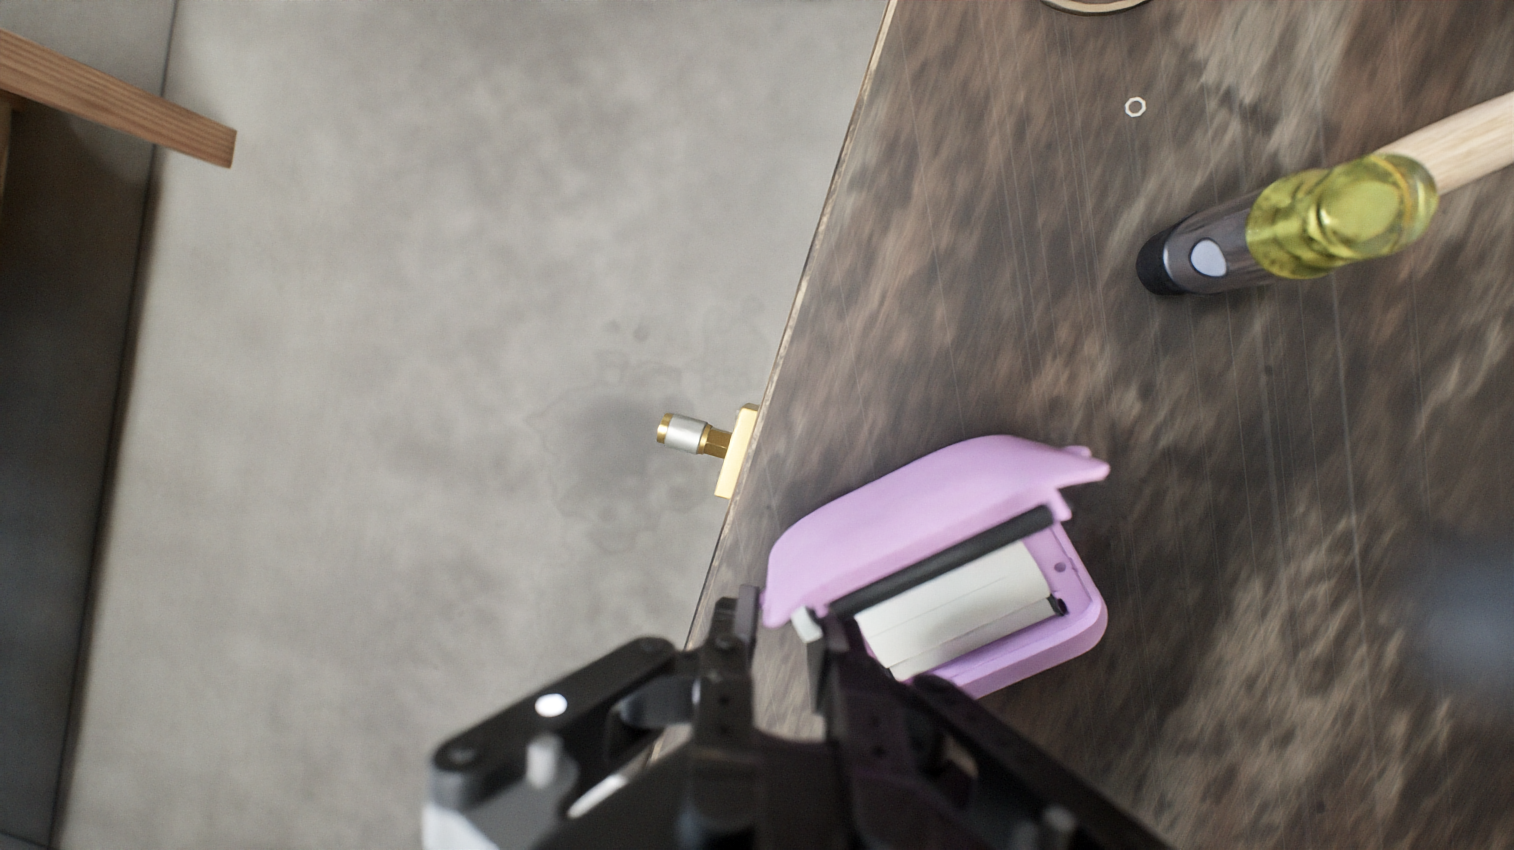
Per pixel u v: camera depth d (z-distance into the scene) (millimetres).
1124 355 249
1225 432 250
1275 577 256
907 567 152
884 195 248
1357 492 249
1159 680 265
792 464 266
